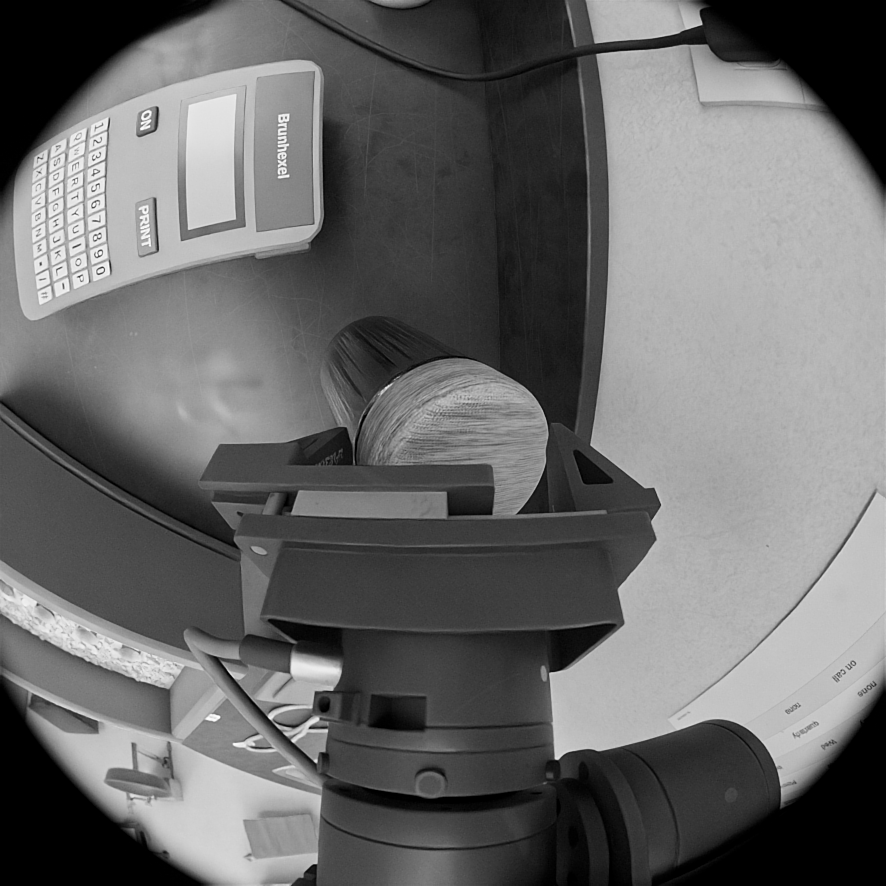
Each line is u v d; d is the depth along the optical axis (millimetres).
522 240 228
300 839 635
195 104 96
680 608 208
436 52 161
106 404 180
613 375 227
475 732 53
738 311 131
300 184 141
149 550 190
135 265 127
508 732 55
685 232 142
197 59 100
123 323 166
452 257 249
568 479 120
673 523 206
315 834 664
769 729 121
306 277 213
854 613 82
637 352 202
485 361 303
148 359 185
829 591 99
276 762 523
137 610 147
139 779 534
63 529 133
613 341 218
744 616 155
